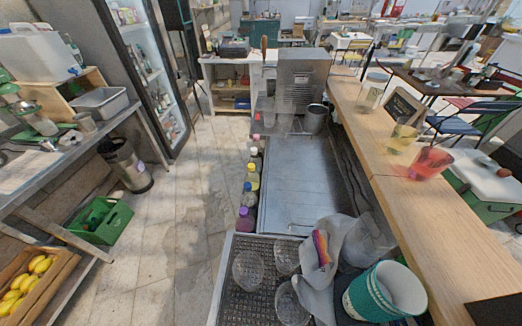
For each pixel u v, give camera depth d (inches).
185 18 88.28
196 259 53.81
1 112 42.75
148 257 54.50
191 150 91.14
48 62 40.33
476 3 202.93
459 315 11.67
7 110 39.83
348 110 31.63
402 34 158.55
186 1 88.18
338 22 205.86
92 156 65.19
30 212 34.09
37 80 43.10
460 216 16.68
